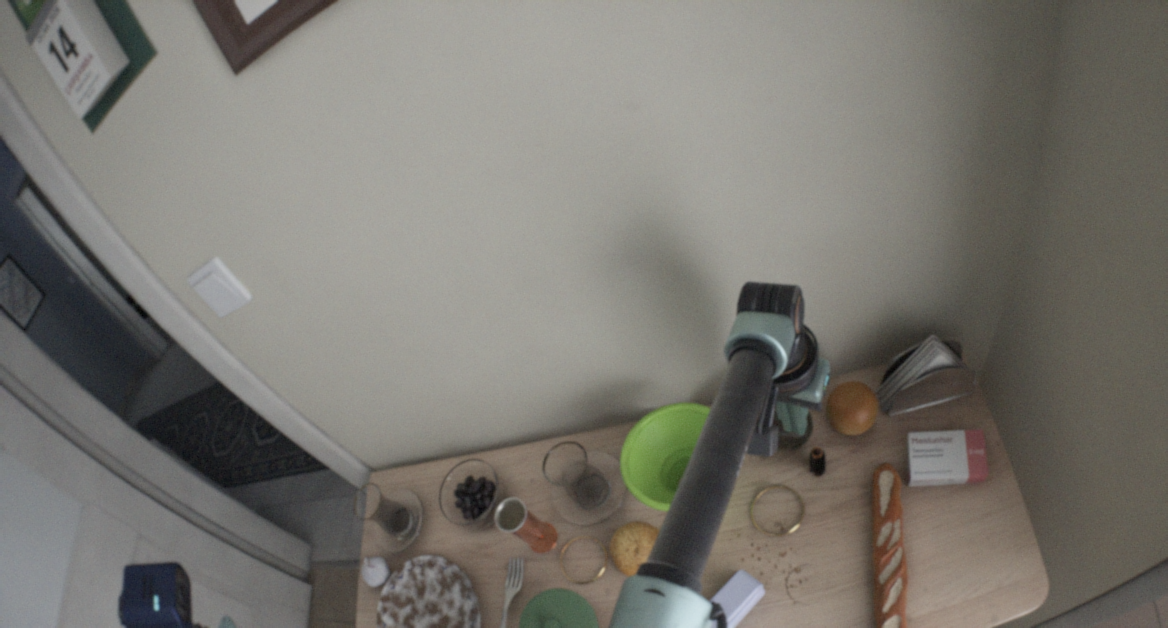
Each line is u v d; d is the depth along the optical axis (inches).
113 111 10.80
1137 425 16.62
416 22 13.38
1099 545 20.11
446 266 21.83
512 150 18.06
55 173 10.65
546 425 32.48
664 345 27.81
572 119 17.48
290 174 16.45
